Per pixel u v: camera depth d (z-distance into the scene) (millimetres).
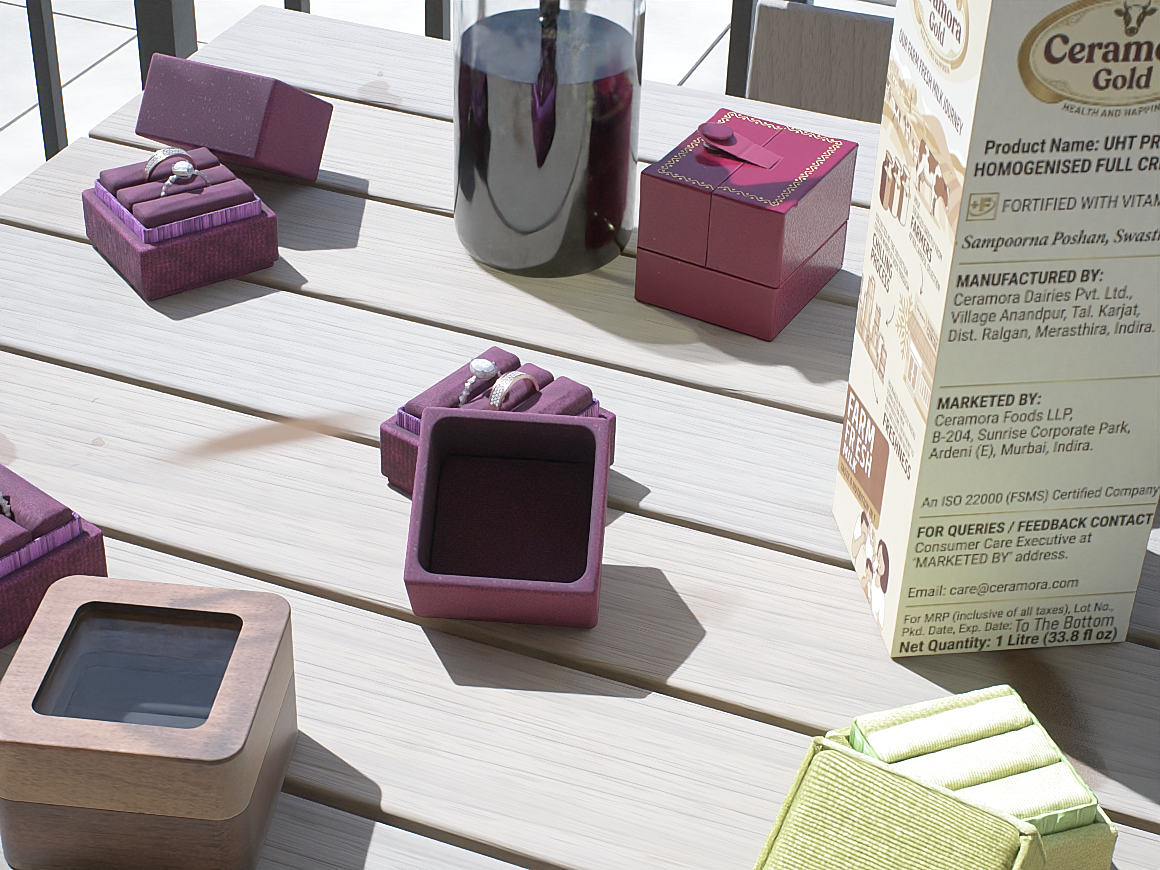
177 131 795
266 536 643
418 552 588
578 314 759
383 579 628
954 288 534
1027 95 505
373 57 938
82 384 710
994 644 607
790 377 729
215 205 757
